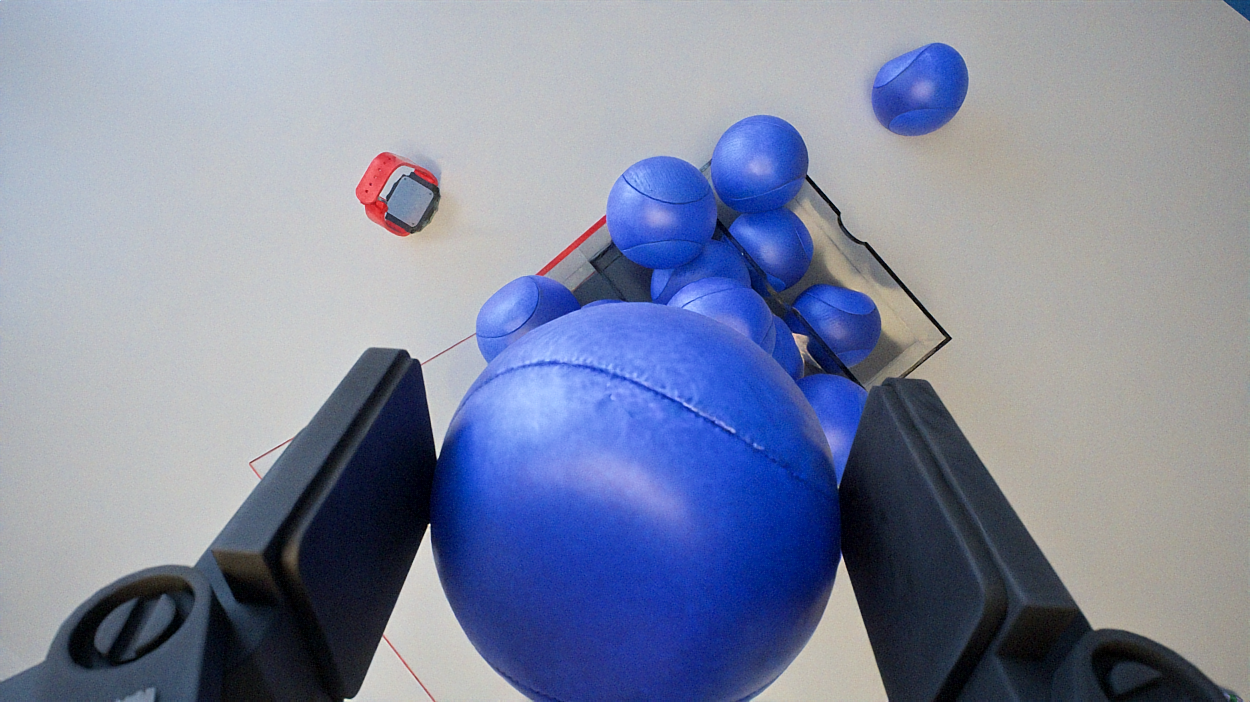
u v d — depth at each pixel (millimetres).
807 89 526
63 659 51
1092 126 509
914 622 73
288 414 553
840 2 525
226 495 555
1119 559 501
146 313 564
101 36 573
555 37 542
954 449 74
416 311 546
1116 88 508
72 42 575
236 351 557
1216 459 497
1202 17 504
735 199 432
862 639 514
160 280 564
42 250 573
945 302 514
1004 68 515
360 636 76
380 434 79
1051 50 512
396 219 537
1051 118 511
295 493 64
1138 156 506
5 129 578
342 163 554
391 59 552
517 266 541
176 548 558
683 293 352
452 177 546
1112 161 507
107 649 52
